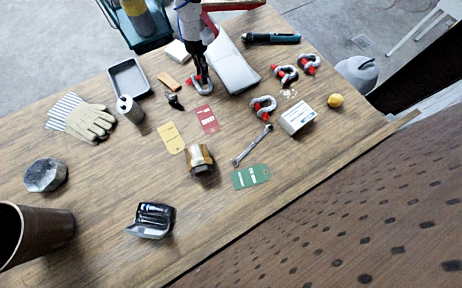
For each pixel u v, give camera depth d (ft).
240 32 2.501
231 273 0.652
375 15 6.902
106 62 6.153
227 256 0.904
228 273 0.670
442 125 0.825
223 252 1.037
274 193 1.723
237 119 2.011
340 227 0.497
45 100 2.129
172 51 2.280
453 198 0.335
